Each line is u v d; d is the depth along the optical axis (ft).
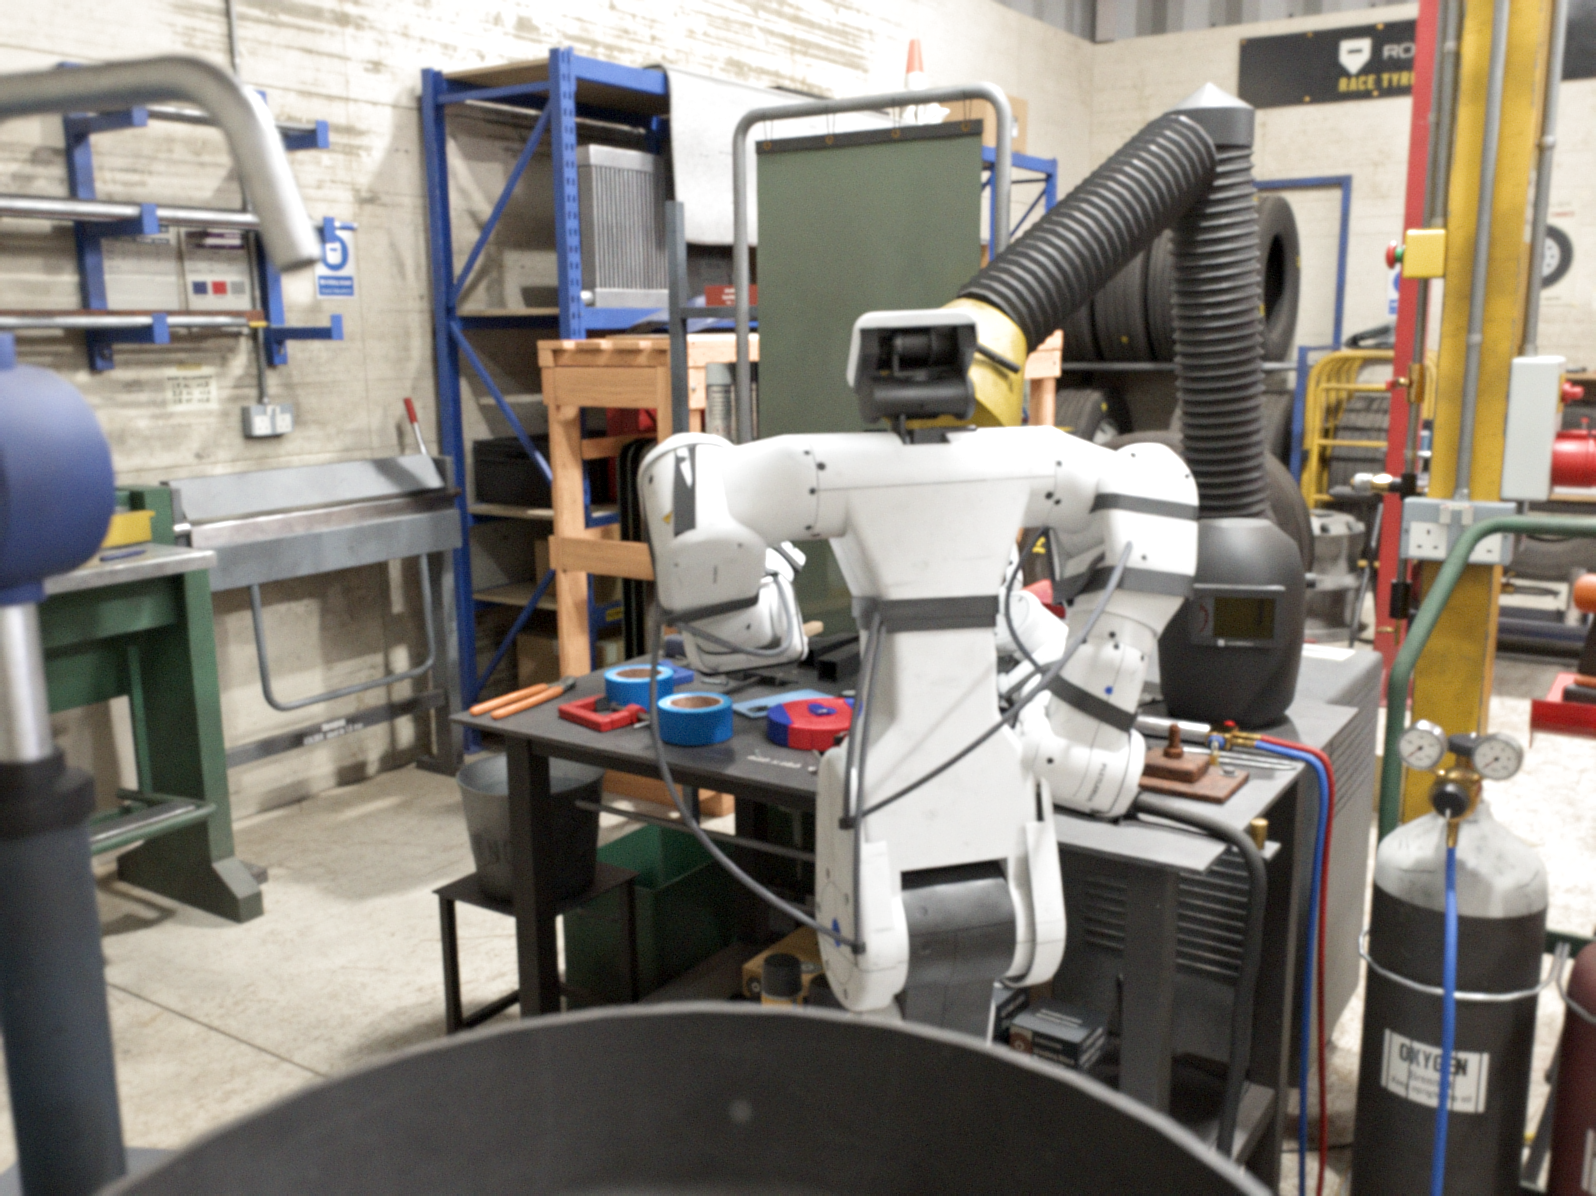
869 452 4.445
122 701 12.870
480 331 16.088
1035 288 7.116
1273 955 7.320
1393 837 5.710
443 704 15.106
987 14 25.619
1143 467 4.622
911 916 4.517
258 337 13.598
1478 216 6.541
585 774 9.015
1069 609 4.741
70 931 2.693
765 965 7.192
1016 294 7.092
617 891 9.325
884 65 22.820
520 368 16.675
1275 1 27.858
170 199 12.785
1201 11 28.692
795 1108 2.322
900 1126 2.265
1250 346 8.108
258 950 11.068
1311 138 27.654
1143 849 5.326
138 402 12.720
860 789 4.391
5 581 2.512
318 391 14.327
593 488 15.881
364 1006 10.133
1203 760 6.045
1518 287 6.570
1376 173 27.119
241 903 11.525
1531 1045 5.561
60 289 12.031
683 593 4.458
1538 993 5.422
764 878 9.263
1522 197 6.491
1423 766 5.346
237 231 13.359
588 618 14.903
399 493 14.582
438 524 14.320
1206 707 6.822
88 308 12.139
